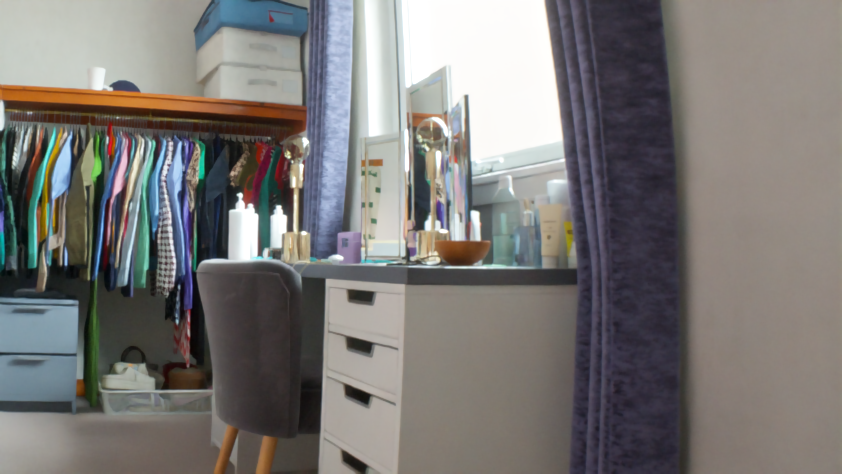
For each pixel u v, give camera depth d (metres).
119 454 2.330
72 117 3.423
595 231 1.176
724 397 1.028
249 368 1.630
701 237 1.088
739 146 1.021
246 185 3.018
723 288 1.041
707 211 1.077
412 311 1.149
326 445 1.439
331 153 2.588
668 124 1.124
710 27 1.075
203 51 3.380
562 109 1.270
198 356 2.980
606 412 1.100
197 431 2.693
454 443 1.149
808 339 0.909
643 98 1.141
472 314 1.173
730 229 1.033
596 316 1.161
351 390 1.367
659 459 1.070
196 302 3.118
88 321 3.103
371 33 2.562
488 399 1.168
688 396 1.095
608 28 1.170
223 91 3.090
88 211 2.906
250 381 1.630
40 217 2.828
